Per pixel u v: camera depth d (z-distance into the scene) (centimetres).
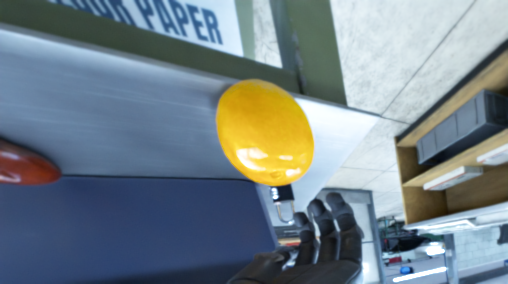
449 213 144.7
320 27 15.0
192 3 28.1
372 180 200.7
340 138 19.0
